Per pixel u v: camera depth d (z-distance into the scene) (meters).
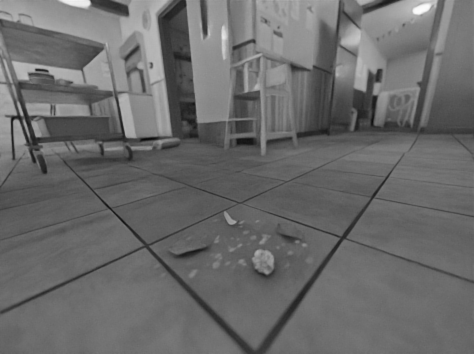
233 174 0.987
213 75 2.228
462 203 0.551
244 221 0.504
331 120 3.032
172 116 3.552
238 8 2.033
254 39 2.021
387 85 7.029
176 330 0.242
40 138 1.193
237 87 2.276
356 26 3.093
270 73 1.778
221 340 0.228
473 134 2.380
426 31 4.768
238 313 0.260
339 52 2.821
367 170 0.946
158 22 3.130
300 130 3.080
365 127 4.796
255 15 1.978
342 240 0.408
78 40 1.261
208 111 2.496
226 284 0.308
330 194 0.661
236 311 0.263
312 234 0.433
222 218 0.526
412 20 3.859
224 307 0.270
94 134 1.399
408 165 1.009
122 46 4.021
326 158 1.302
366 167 1.006
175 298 0.287
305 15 2.626
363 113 4.920
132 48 3.758
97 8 3.507
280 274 0.324
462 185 0.688
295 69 2.690
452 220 0.464
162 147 2.278
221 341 0.227
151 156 1.772
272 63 2.308
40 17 3.358
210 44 2.161
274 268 0.337
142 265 0.360
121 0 3.564
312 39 2.864
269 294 0.287
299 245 0.397
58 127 1.274
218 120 2.322
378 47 5.695
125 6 3.693
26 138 1.630
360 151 1.515
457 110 2.435
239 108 2.326
